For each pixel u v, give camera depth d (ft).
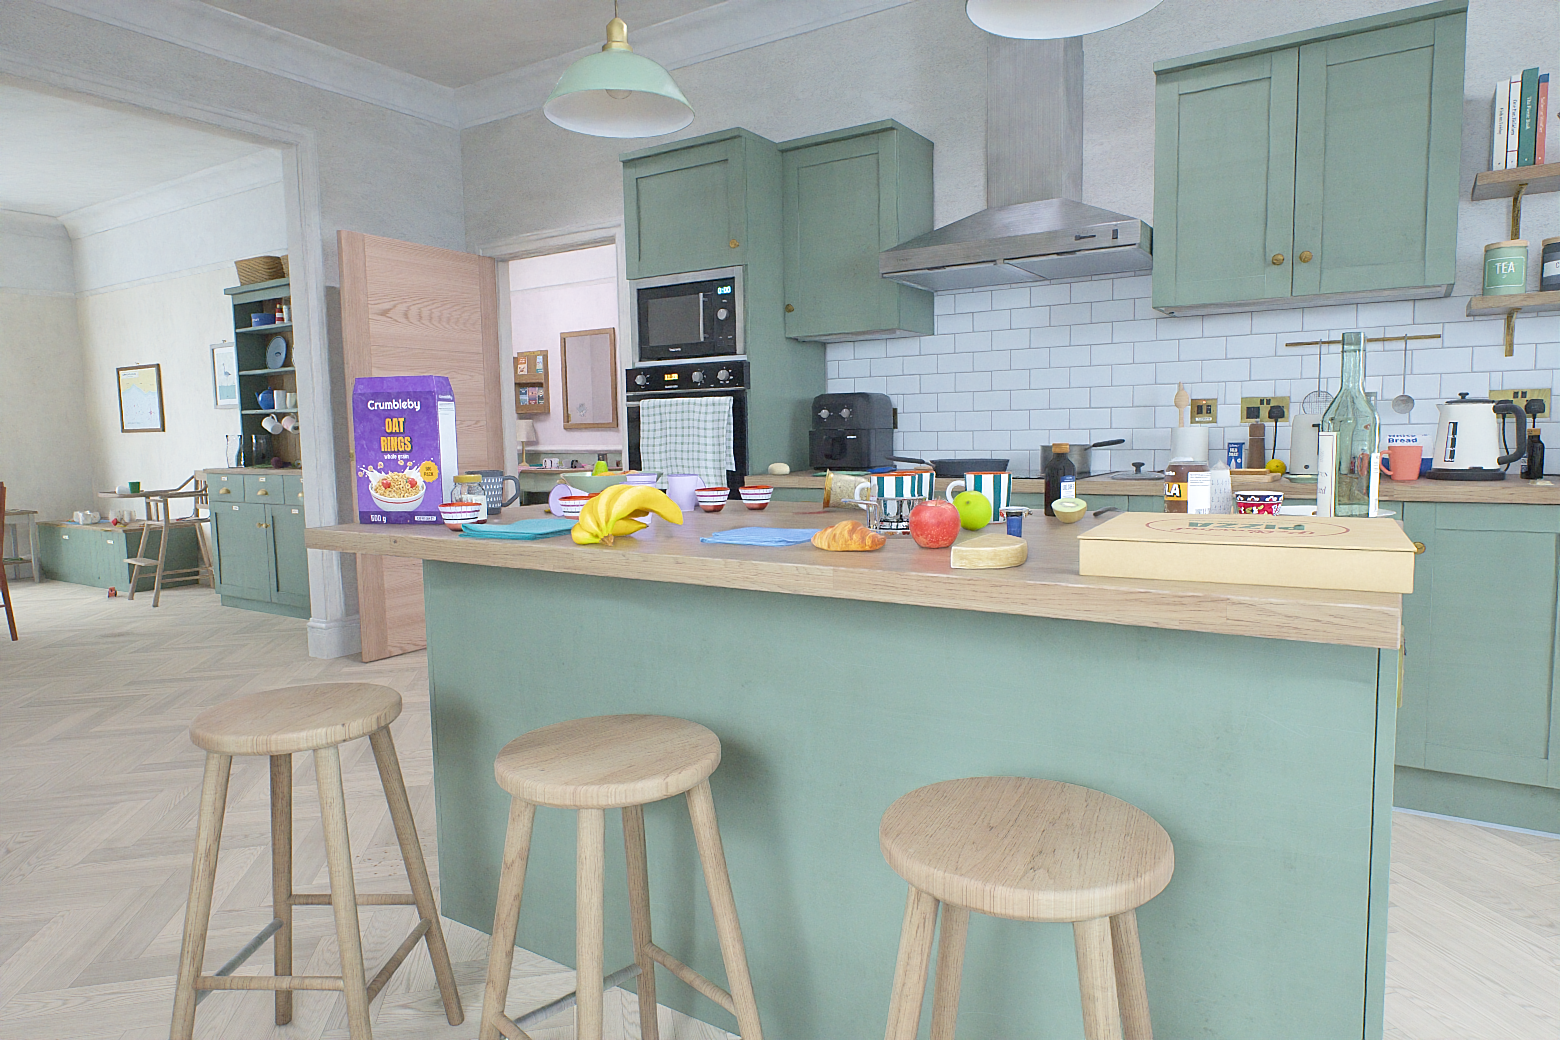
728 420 11.823
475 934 6.822
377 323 14.969
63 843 8.498
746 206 11.728
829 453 11.851
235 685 13.834
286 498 18.546
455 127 17.062
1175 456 10.493
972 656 4.601
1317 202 9.136
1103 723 4.285
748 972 4.434
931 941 3.273
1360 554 3.187
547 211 16.189
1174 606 3.256
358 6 13.245
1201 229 9.730
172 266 23.156
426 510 6.189
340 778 4.826
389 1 13.110
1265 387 10.484
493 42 14.547
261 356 20.945
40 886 7.683
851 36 12.844
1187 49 10.635
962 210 12.214
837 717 5.050
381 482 6.242
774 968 5.428
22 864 8.090
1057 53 10.596
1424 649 8.256
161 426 24.007
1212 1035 4.146
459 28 14.023
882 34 12.598
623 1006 5.935
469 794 6.790
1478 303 8.774
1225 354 10.678
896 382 12.901
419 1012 5.912
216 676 14.379
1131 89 10.989
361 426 6.239
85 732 11.730
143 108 12.914
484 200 17.005
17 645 16.841
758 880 5.435
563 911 6.358
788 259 12.394
